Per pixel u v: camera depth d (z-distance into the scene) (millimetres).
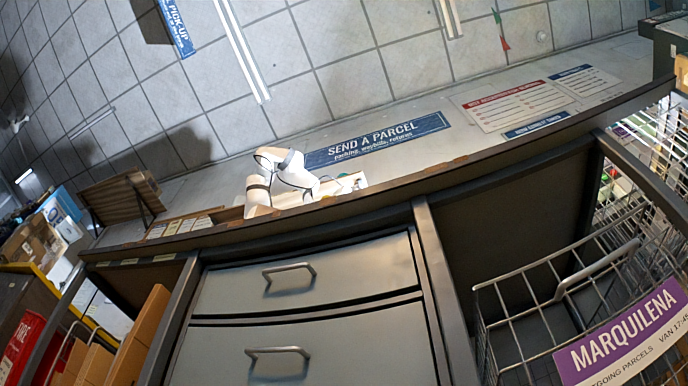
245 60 2097
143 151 3137
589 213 577
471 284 731
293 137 2997
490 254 675
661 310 177
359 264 521
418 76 2770
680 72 521
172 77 2749
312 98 2869
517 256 687
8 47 2383
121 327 1314
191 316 509
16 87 2676
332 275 518
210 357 405
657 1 2169
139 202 2371
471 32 2571
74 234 1775
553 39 2549
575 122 513
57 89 2741
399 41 2624
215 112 2925
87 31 2459
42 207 1759
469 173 563
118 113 2914
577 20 2437
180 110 2911
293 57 2693
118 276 768
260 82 2135
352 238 589
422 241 476
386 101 2882
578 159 554
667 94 473
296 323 443
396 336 370
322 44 2643
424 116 2434
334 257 557
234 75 2759
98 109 2882
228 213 1657
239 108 2909
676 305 164
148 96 2833
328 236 595
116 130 3012
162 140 3069
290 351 363
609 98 1623
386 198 586
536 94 2083
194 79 2766
